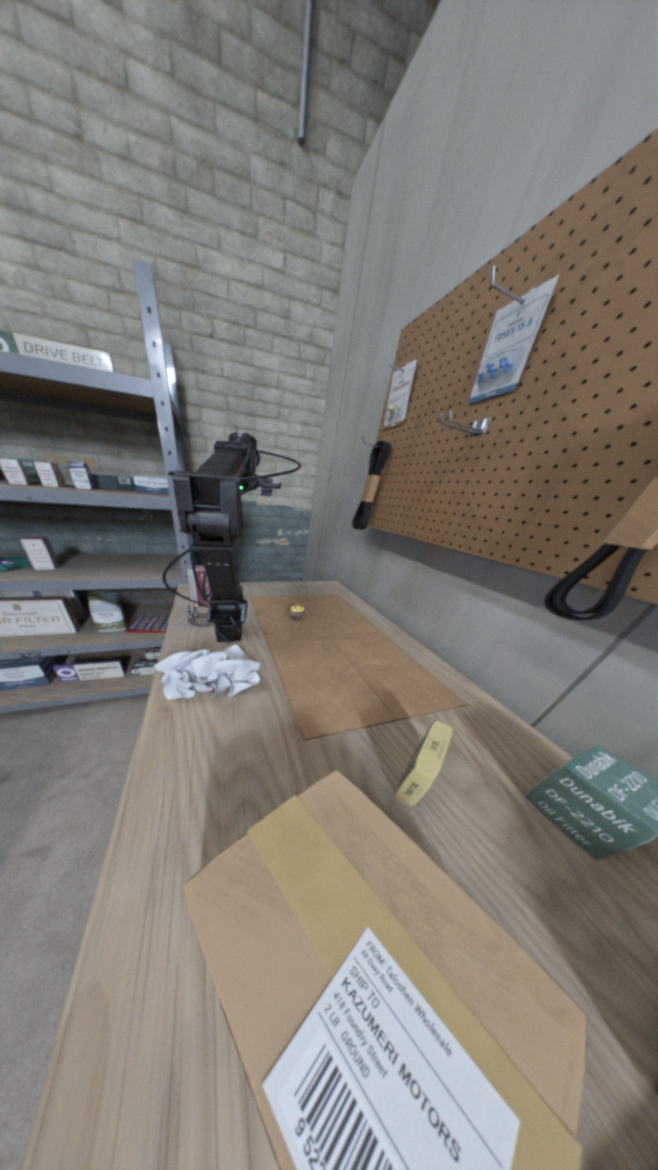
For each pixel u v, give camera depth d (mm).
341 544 1207
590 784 292
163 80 732
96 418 1067
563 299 379
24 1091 504
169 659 503
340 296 1052
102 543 1322
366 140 880
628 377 327
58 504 1189
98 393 885
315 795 250
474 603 608
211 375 1095
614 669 400
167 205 844
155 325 689
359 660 615
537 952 231
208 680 477
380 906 185
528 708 517
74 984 198
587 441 367
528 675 513
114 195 807
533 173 446
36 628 1159
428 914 184
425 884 198
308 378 1188
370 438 937
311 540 1564
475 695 540
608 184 331
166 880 253
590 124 380
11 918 695
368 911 182
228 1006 145
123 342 975
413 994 153
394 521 762
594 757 324
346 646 668
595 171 379
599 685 417
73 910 717
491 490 495
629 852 307
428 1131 120
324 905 183
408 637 747
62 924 693
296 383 1184
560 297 382
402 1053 136
